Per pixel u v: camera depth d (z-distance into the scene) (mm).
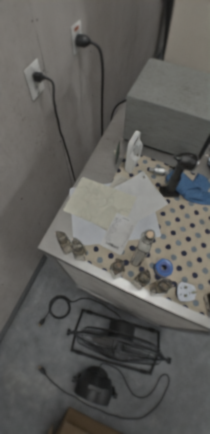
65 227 722
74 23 882
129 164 752
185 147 753
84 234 707
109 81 1522
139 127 772
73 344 1425
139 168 799
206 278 628
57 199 1486
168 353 1407
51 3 706
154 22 1948
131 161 733
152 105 672
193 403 1264
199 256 656
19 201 1066
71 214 740
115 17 1194
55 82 951
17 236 1177
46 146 1101
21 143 909
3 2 539
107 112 1742
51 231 719
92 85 1302
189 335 1443
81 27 942
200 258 653
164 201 732
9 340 1498
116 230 703
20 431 1248
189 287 599
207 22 696
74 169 1562
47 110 986
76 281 1246
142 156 821
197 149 735
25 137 918
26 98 825
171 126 706
